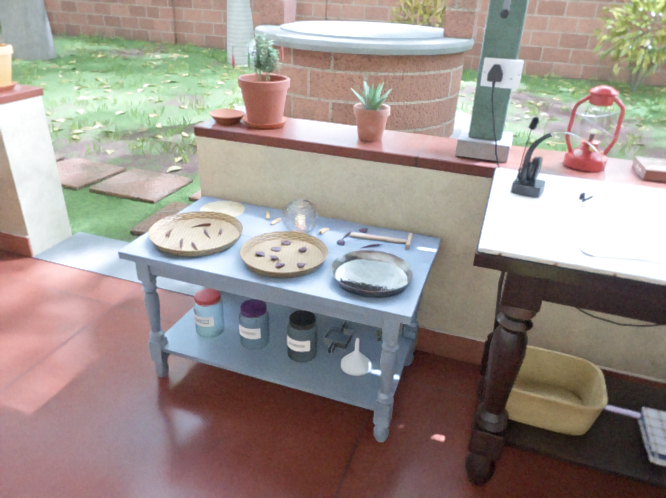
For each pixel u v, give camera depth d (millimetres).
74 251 2643
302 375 1690
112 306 2237
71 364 1902
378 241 1724
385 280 1494
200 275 1528
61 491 1442
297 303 1501
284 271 1518
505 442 1404
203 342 1822
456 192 1732
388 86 3956
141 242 1656
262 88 1843
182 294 2340
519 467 1570
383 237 1725
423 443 1638
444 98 4265
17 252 2605
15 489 1442
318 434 1654
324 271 1536
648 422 1423
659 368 1762
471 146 1691
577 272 1042
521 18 1515
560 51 8077
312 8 8969
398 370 1729
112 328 2101
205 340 1832
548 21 7959
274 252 1619
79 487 1455
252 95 1870
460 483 1512
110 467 1517
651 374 1781
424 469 1551
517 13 1513
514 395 1415
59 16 10797
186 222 1788
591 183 1475
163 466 1526
